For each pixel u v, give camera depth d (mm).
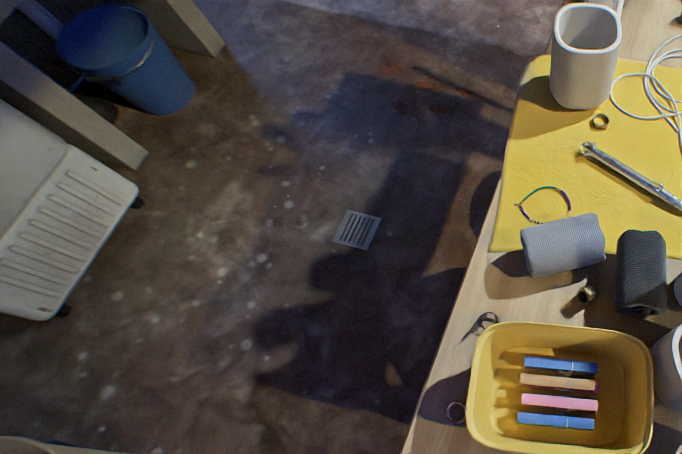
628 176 541
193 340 1292
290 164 1505
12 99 1204
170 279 1355
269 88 1615
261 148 1525
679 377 372
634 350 428
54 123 1283
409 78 1644
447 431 446
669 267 513
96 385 1243
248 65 1649
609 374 468
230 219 1429
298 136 1545
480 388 417
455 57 1684
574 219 473
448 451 440
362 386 1257
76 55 1393
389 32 1720
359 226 1429
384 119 1578
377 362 1281
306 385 1254
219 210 1439
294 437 1206
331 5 1763
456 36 1720
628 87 603
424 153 1531
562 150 566
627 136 575
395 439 1210
